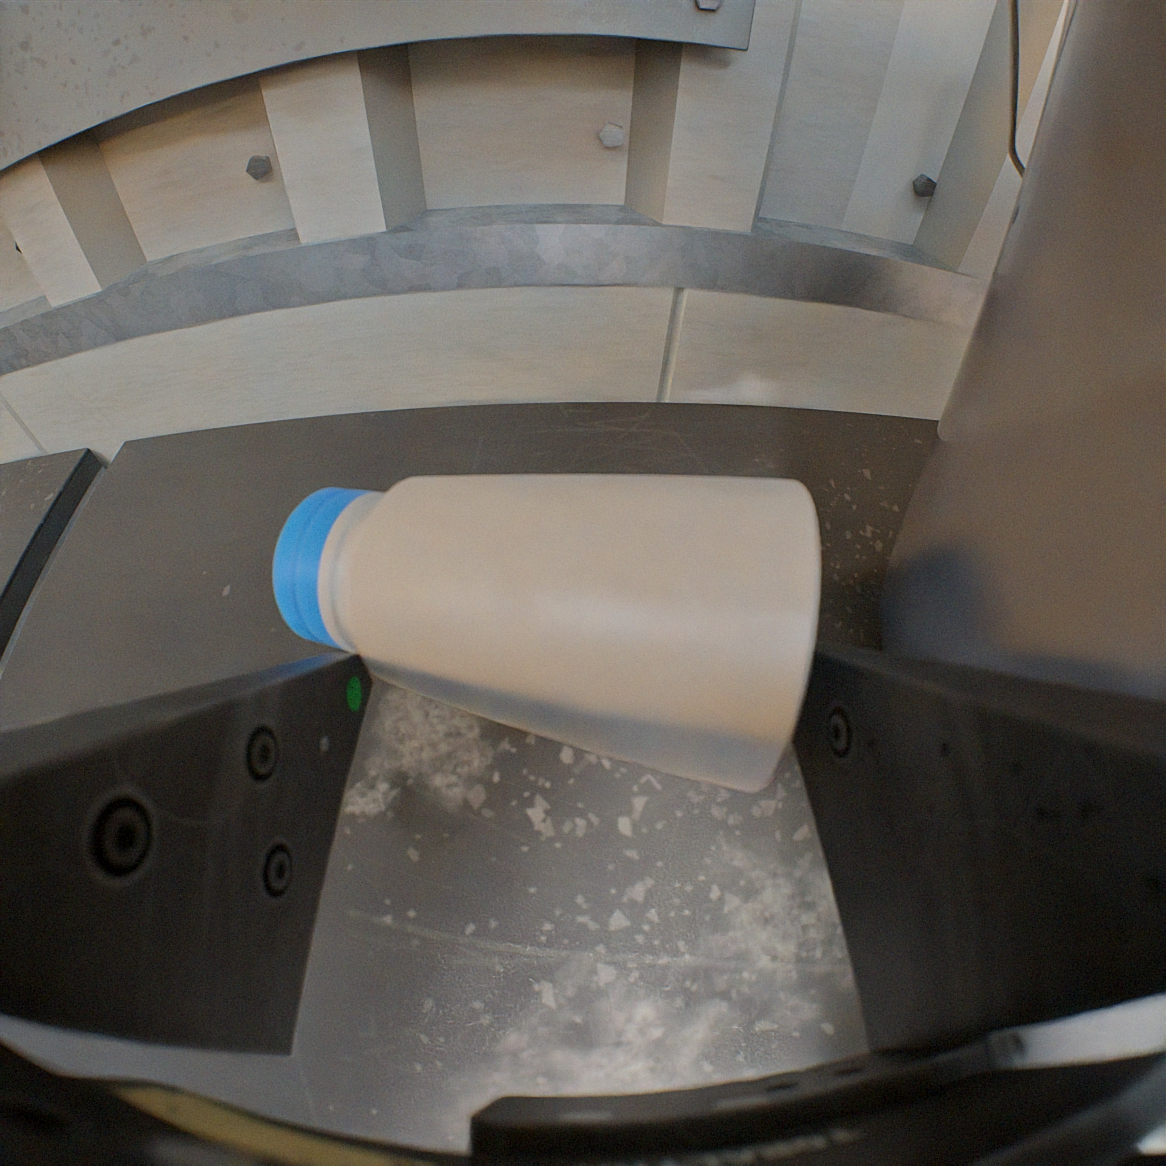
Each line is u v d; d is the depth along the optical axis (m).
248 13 0.119
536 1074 0.123
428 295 0.255
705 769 0.082
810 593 0.071
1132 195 0.053
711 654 0.073
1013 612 0.110
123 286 0.215
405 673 0.096
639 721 0.080
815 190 0.237
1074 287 0.075
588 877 0.163
